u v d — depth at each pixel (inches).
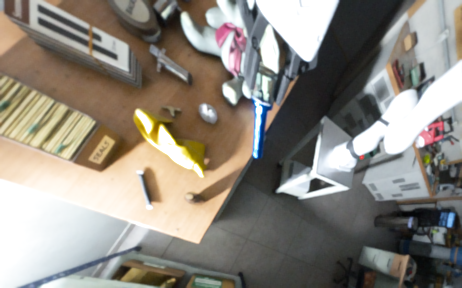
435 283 122.12
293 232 64.33
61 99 10.34
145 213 13.32
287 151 59.05
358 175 90.44
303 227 67.51
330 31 67.15
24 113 8.40
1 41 8.97
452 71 13.81
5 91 8.05
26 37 9.41
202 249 44.37
